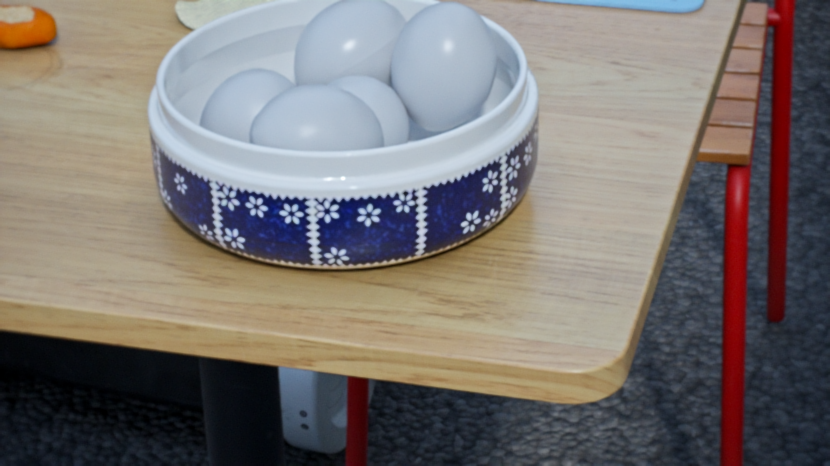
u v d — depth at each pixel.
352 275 1.159
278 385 1.583
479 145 1.149
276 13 1.293
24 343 2.279
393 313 1.123
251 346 1.118
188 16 1.456
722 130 1.909
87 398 2.361
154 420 2.320
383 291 1.143
